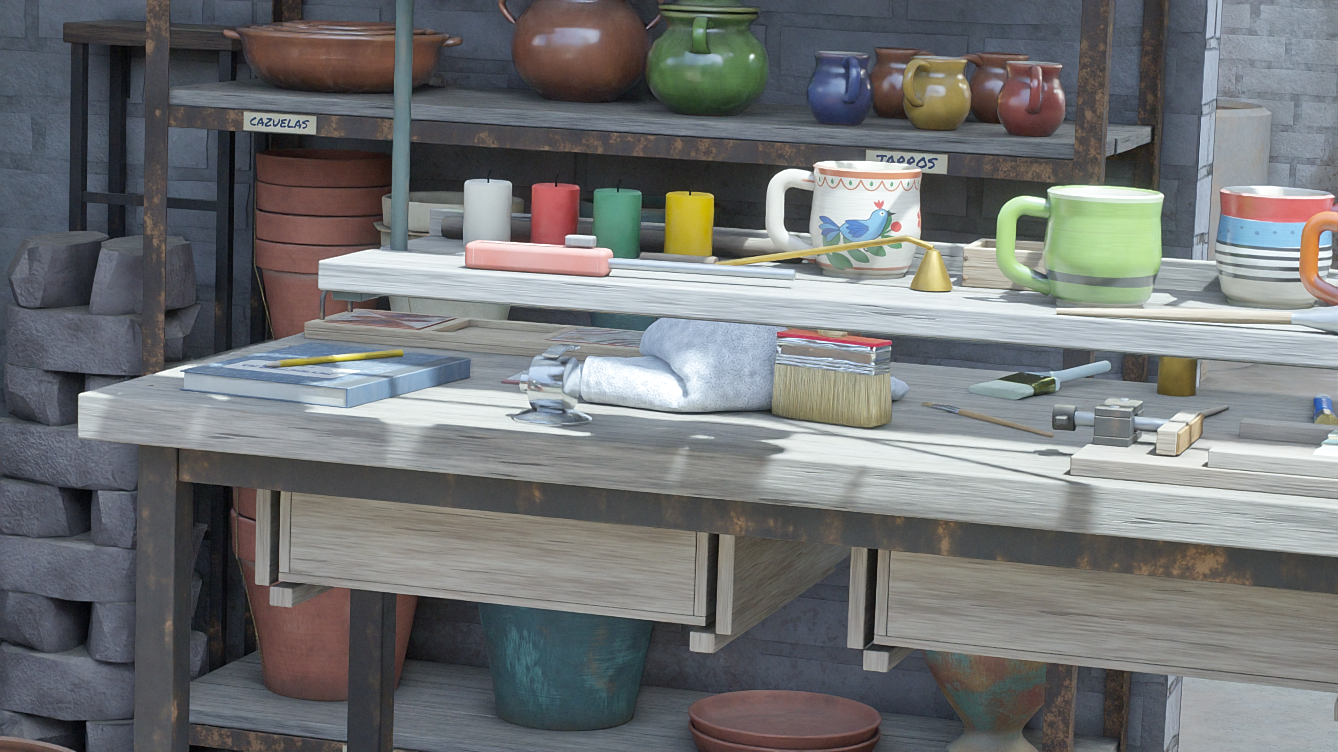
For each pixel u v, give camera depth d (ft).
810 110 14.856
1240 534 8.740
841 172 8.351
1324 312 7.646
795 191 16.205
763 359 9.816
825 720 15.750
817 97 14.768
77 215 16.848
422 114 15.156
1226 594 9.254
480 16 16.586
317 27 15.689
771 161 14.667
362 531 10.031
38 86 17.377
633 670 15.819
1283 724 18.023
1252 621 9.242
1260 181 31.740
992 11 15.799
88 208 17.381
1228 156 31.306
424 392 9.996
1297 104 32.948
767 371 9.815
